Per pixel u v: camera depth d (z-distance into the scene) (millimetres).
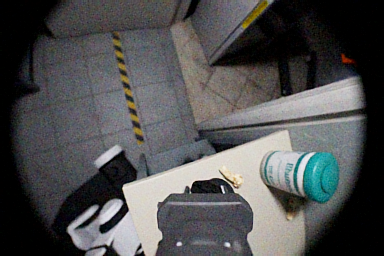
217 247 98
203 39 1264
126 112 1125
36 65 966
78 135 1021
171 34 1275
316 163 286
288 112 449
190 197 197
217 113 1327
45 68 986
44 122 962
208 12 1073
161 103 1201
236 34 921
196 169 384
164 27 1263
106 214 502
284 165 354
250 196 420
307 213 461
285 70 1407
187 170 377
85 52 1075
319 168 284
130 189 338
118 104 1114
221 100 1349
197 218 158
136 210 337
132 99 1143
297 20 925
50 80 992
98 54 1102
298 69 1670
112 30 1123
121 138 1100
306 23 1834
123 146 1099
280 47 1445
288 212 445
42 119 959
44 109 968
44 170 935
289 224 453
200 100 1294
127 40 1169
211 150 993
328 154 297
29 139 921
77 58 1057
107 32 1131
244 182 418
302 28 1788
